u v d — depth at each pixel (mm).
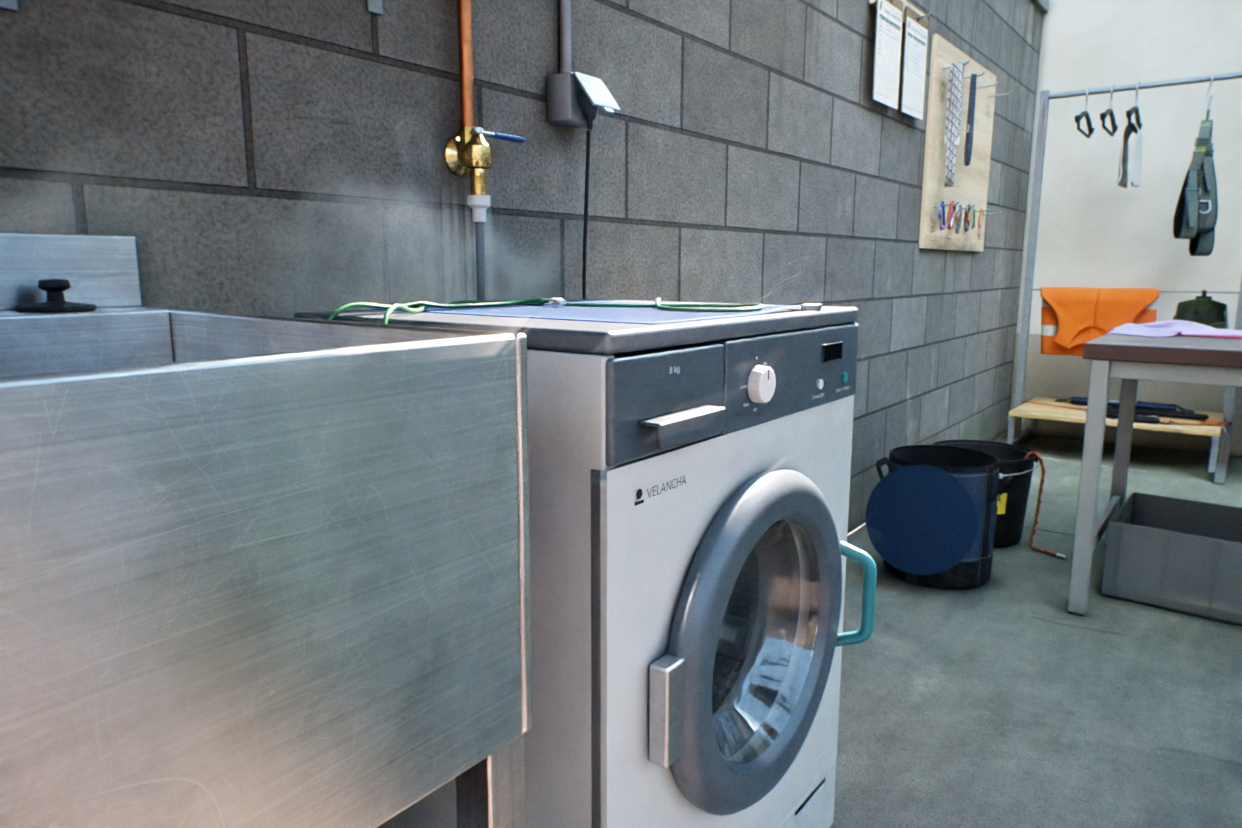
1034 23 4213
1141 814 1414
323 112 1137
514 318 940
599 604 801
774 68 2127
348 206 1182
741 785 986
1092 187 4304
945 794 1462
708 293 1983
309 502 476
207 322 859
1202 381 1992
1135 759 1570
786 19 2151
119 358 869
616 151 1651
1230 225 3988
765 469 1036
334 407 483
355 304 1016
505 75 1395
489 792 632
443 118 1301
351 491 498
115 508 394
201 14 998
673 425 802
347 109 1165
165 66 972
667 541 870
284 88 1089
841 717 1708
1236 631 2125
